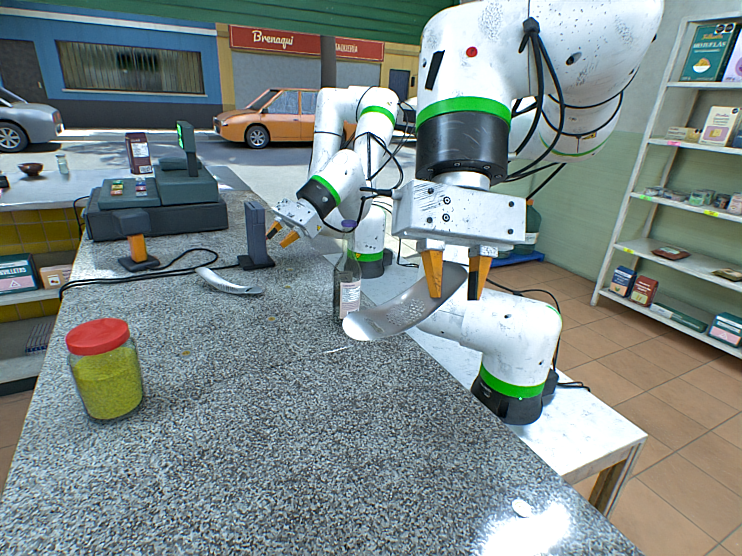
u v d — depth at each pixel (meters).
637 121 2.964
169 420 0.610
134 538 0.452
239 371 0.722
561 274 3.566
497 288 3.239
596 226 3.360
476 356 1.070
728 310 2.650
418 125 0.445
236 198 1.804
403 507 0.501
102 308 0.895
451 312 0.843
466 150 0.403
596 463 0.796
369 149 1.228
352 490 0.519
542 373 0.817
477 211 0.424
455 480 0.540
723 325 2.367
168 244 1.261
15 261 1.733
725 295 2.652
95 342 0.552
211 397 0.659
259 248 1.103
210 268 1.101
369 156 1.213
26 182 1.878
